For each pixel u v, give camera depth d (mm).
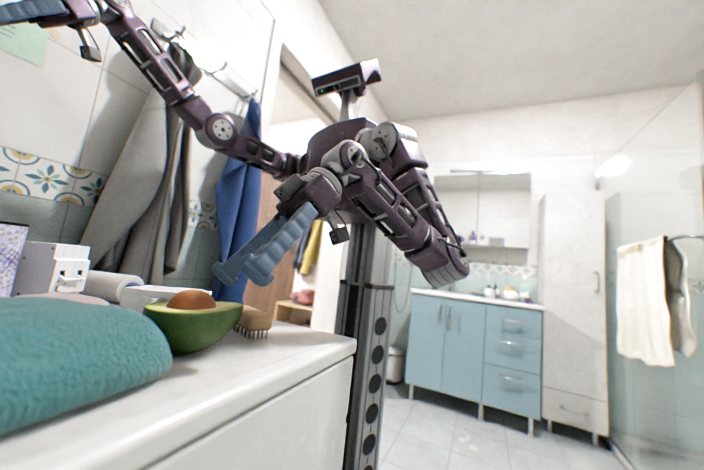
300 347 367
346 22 1893
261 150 884
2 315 179
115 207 757
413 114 2901
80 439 158
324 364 357
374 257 906
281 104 3351
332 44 1943
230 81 1195
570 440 1861
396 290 2777
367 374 861
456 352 2053
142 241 801
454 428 1829
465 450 1608
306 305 2969
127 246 805
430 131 2899
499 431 1858
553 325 1967
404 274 2770
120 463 158
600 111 2314
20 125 681
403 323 2696
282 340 389
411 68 2250
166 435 180
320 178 392
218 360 290
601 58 1965
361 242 950
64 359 173
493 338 1970
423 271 598
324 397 363
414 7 1733
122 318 221
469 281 2515
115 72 841
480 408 1978
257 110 1238
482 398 1939
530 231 2380
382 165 703
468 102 2599
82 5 525
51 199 731
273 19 1419
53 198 734
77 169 773
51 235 735
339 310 970
